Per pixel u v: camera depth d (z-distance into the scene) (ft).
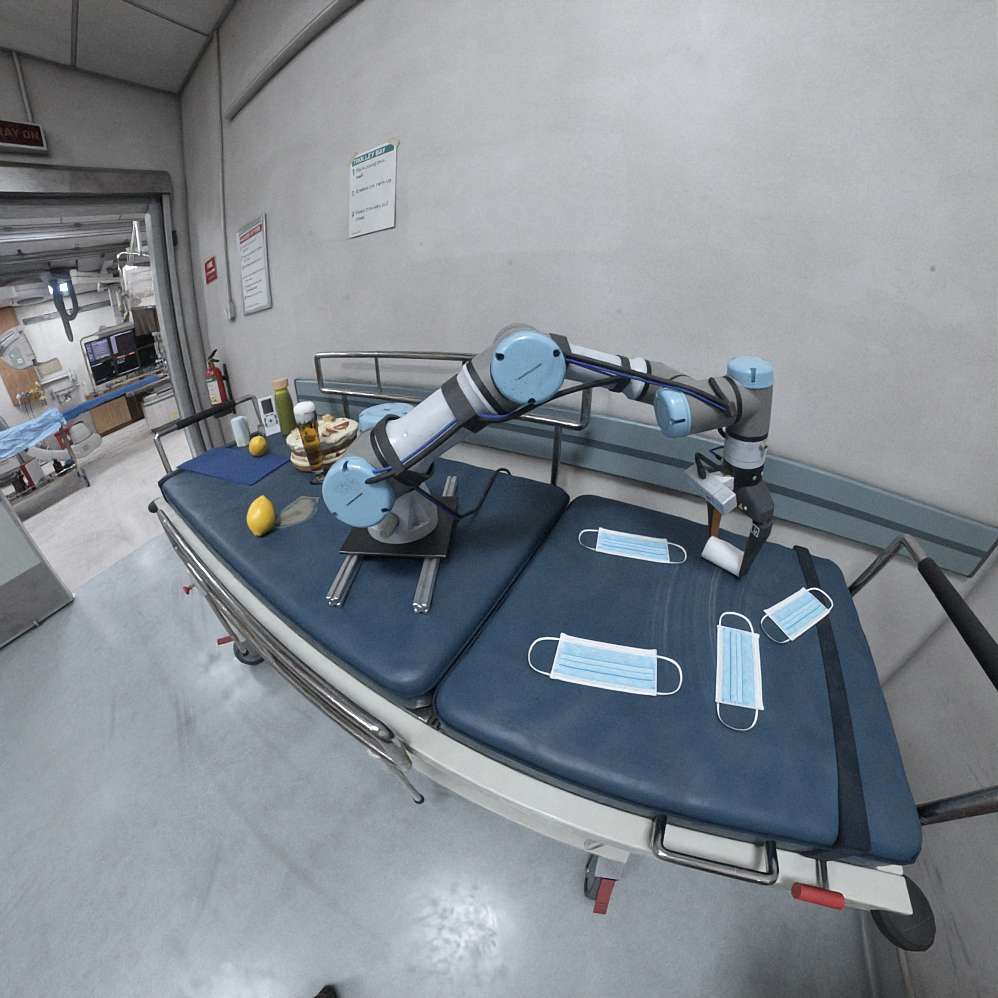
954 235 0.821
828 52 0.701
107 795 1.734
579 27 1.199
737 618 1.460
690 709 1.098
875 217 1.060
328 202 2.900
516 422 3.101
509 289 2.620
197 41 2.019
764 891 1.446
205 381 6.165
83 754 1.962
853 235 1.197
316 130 2.451
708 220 1.677
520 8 1.223
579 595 1.675
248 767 2.560
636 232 1.961
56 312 10.103
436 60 1.675
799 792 0.701
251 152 2.934
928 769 1.231
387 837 2.226
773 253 1.562
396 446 1.281
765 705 1.038
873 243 1.144
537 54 1.424
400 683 1.278
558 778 0.976
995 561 1.254
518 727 1.108
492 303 2.746
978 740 0.963
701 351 2.157
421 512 1.909
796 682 1.089
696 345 2.156
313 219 3.094
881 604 2.007
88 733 2.184
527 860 2.091
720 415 1.179
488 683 1.271
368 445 1.295
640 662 1.313
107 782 1.839
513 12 1.256
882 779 0.618
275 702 3.333
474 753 1.228
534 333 1.064
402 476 1.280
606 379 1.397
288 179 2.941
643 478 2.759
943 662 1.513
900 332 1.280
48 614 3.396
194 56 2.239
